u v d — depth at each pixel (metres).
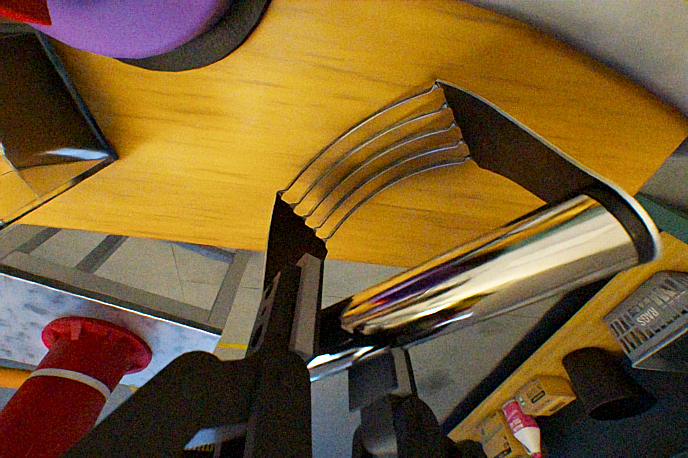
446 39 0.136
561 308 1.600
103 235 1.298
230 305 0.630
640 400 1.354
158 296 0.567
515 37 0.136
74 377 0.485
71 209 0.194
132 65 0.134
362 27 0.134
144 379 0.673
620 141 0.165
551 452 1.897
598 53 0.111
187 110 0.156
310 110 0.156
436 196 0.187
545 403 1.607
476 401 2.299
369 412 0.082
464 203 0.191
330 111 0.156
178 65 0.133
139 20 0.093
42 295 0.496
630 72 0.116
